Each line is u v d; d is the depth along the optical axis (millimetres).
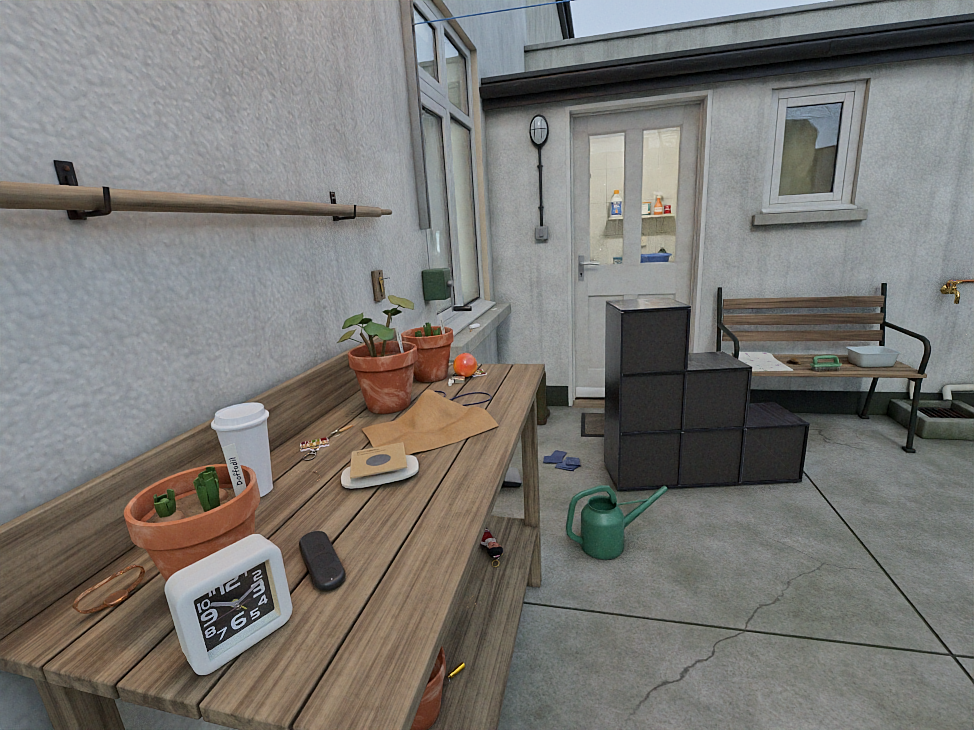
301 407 1156
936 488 2204
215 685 497
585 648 1490
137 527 549
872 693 1287
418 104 1884
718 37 4278
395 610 583
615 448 2345
